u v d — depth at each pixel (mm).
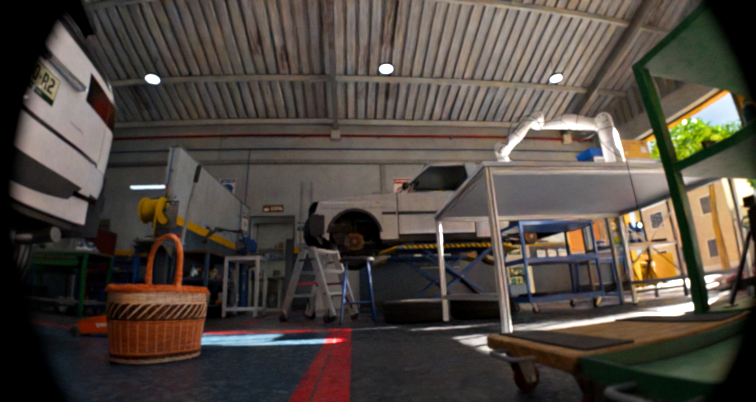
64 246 8827
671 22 6313
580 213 2880
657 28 6418
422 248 4624
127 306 1097
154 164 7512
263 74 7038
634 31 6210
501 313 1516
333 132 8102
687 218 845
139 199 7299
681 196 862
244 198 7586
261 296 9699
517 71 7444
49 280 6524
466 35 6616
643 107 7583
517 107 8420
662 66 966
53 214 1219
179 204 4338
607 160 1835
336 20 6163
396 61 7043
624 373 360
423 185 6253
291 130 8171
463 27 6521
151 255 1373
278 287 9725
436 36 6601
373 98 7849
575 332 687
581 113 8220
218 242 5703
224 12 5781
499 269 1550
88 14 1525
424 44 6741
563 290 7802
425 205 4853
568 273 7933
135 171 7463
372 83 7483
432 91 7800
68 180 1290
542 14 6261
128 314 1088
